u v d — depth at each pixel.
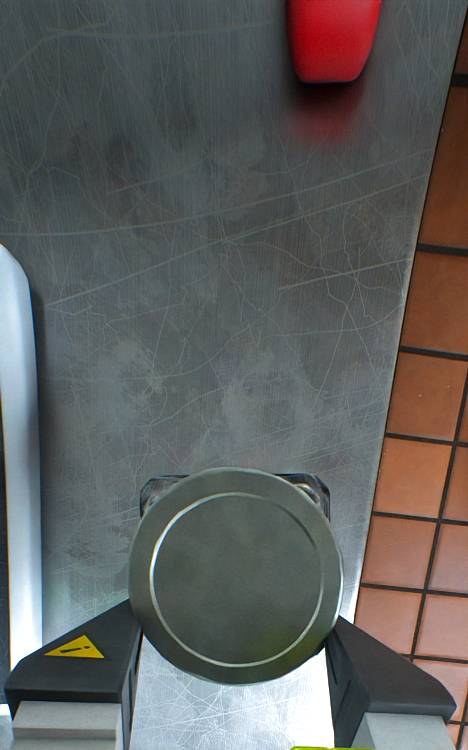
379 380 0.215
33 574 0.213
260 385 0.213
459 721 1.228
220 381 0.211
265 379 0.212
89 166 0.193
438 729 0.139
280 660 0.166
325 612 0.163
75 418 0.211
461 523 1.103
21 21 0.188
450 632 1.166
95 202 0.195
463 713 1.223
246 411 0.215
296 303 0.206
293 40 0.183
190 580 0.158
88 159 0.193
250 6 0.190
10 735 0.245
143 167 0.194
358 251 0.203
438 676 1.192
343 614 0.241
